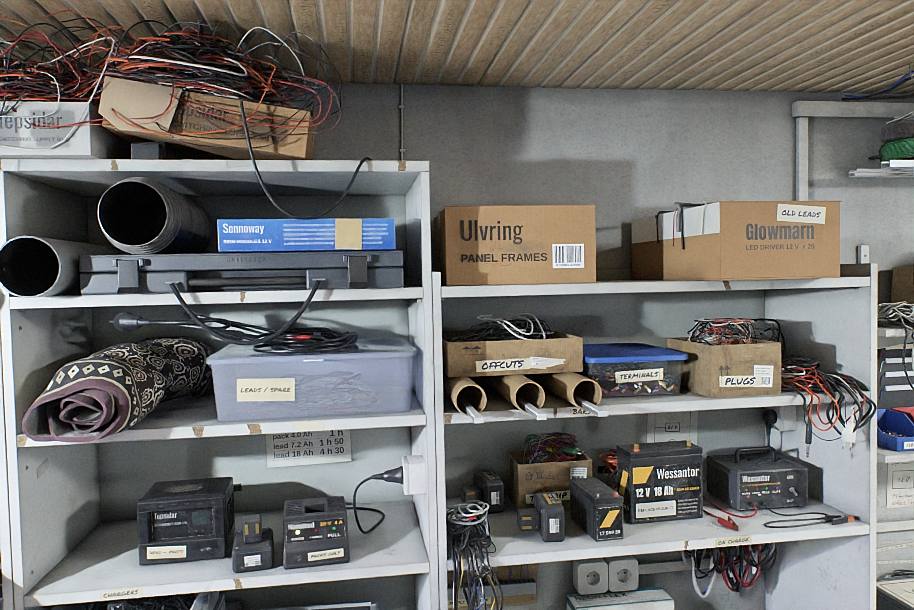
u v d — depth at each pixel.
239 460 1.701
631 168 1.833
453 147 1.758
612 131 1.821
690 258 1.502
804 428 1.745
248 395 1.331
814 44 1.495
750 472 1.619
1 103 1.197
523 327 1.624
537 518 1.480
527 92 1.782
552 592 1.844
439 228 1.565
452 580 1.759
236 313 1.687
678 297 1.861
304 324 1.712
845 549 1.610
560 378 1.471
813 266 1.420
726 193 1.877
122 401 1.226
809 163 1.911
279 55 1.490
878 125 1.939
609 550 1.438
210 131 1.263
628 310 1.841
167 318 1.662
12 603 1.265
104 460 1.653
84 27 1.274
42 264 1.366
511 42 1.437
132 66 1.187
